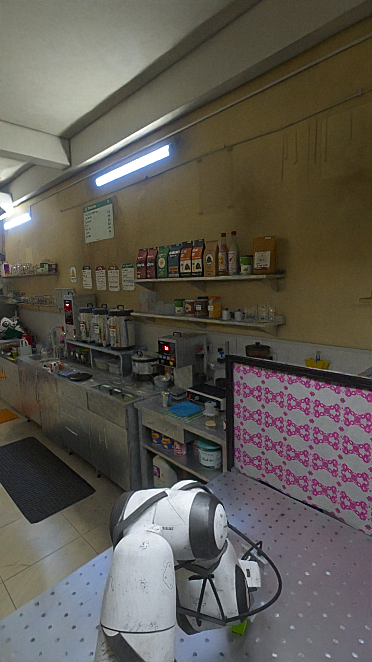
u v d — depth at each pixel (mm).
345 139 1788
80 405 2986
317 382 1379
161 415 2239
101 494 2769
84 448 3041
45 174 4204
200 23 2061
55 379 3343
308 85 1890
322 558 1194
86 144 3426
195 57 2289
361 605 1021
